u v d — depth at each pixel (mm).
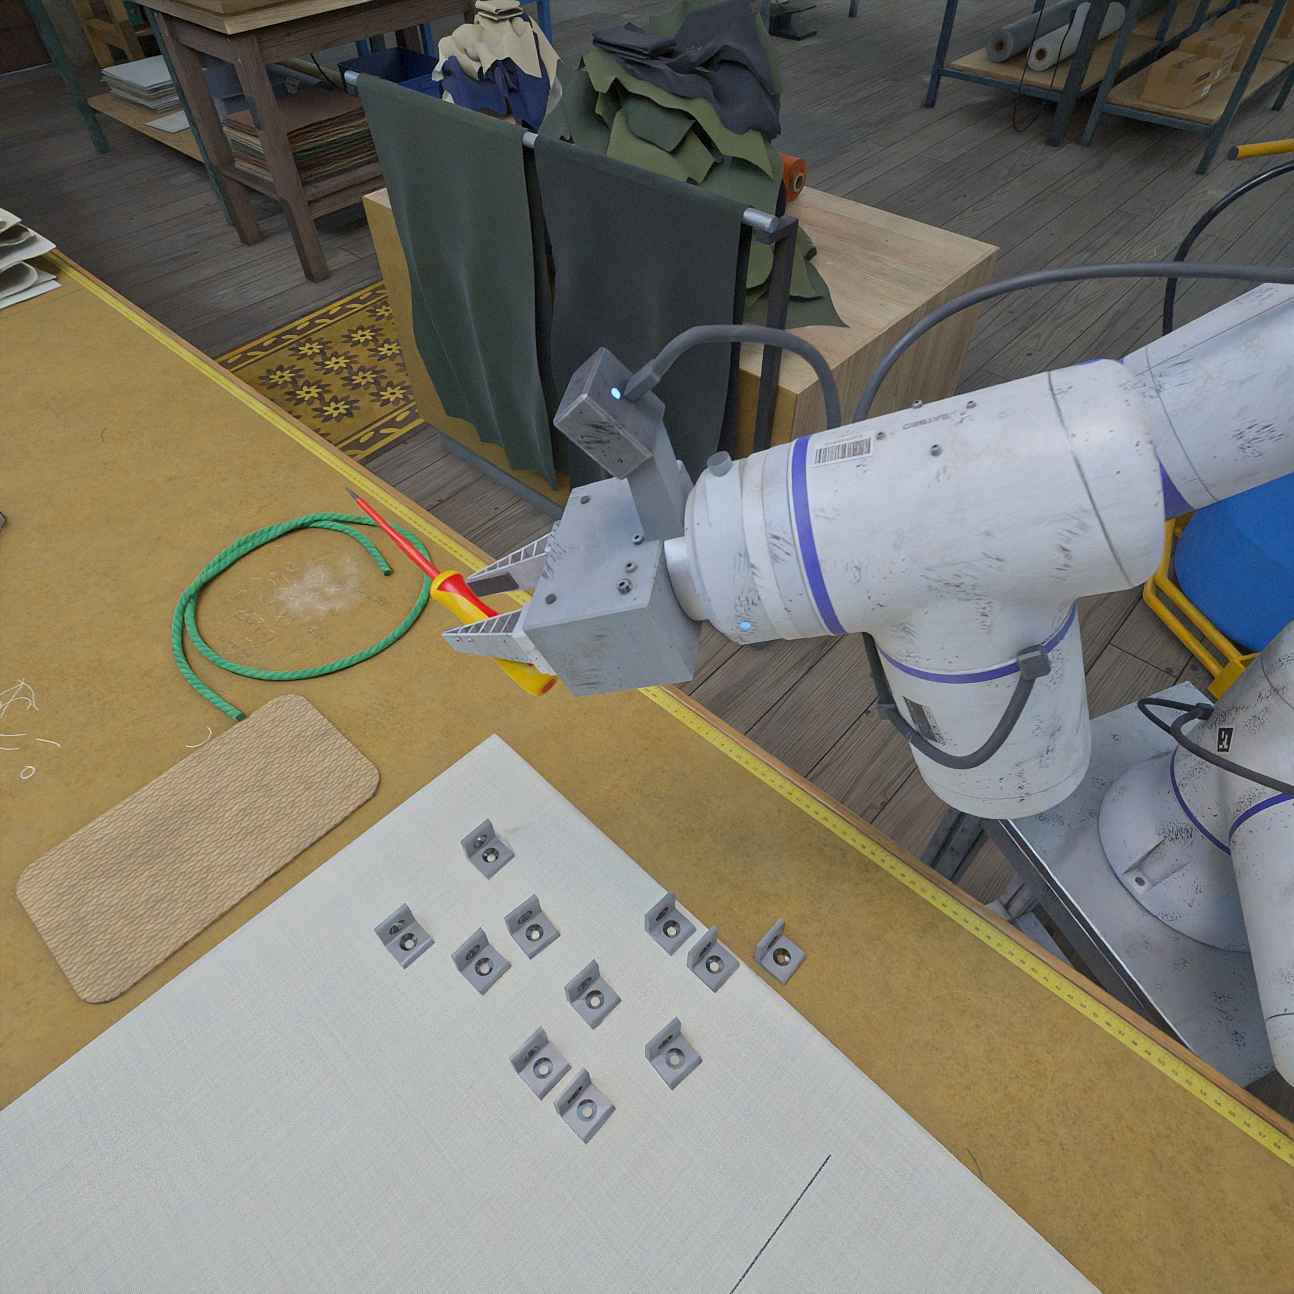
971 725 417
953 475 335
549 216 1404
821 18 5465
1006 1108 589
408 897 697
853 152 3929
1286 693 602
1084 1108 588
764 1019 629
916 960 658
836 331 1481
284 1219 551
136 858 720
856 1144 575
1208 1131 578
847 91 4504
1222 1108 587
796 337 362
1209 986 727
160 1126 588
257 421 1153
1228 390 411
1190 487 442
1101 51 4254
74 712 829
